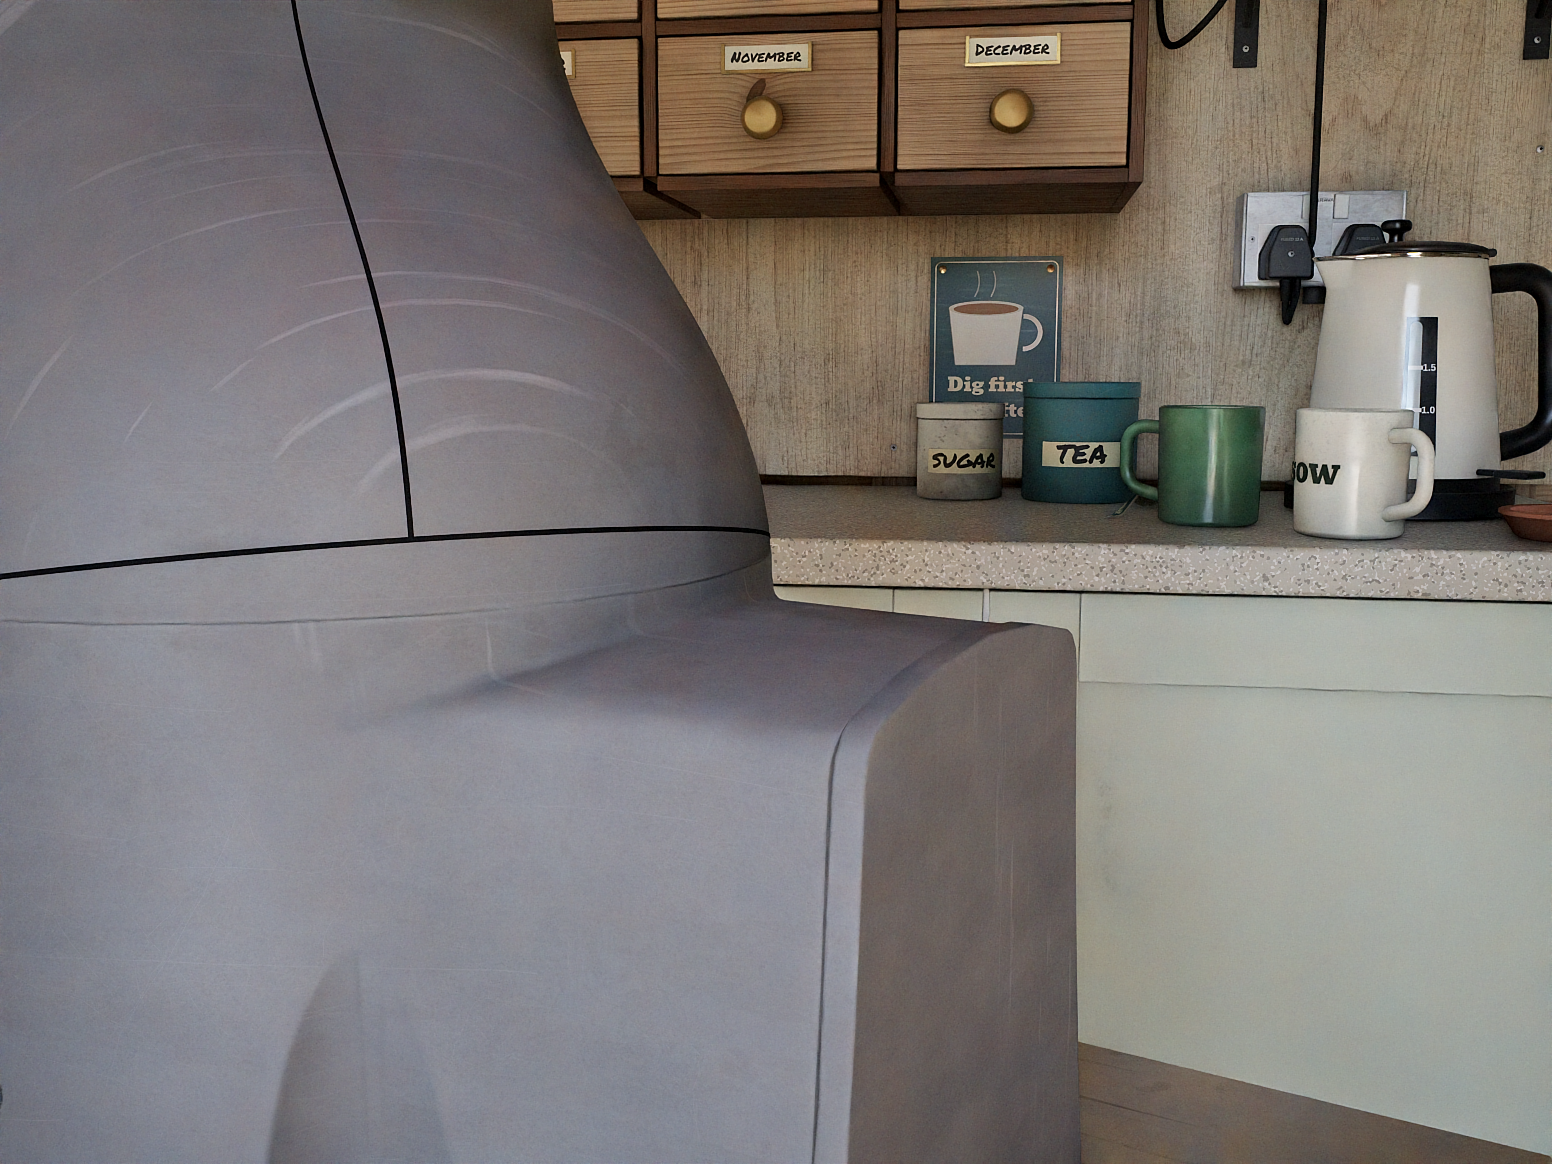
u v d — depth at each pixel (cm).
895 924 19.9
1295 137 140.5
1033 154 120.0
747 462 27.3
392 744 20.9
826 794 19.0
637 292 26.3
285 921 20.6
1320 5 130.8
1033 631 24.2
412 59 28.0
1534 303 139.3
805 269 149.2
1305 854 105.9
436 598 21.2
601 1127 20.6
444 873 21.0
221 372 20.9
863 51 120.9
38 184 23.1
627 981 20.5
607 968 20.6
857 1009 19.0
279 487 20.5
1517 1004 105.1
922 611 106.9
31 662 20.6
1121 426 131.3
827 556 105.2
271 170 23.9
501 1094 20.9
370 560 20.8
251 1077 20.4
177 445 20.5
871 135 121.8
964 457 134.7
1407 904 105.3
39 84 24.5
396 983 20.9
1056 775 25.8
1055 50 118.6
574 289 24.6
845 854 18.9
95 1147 20.3
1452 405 117.1
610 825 20.5
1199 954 108.1
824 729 19.3
